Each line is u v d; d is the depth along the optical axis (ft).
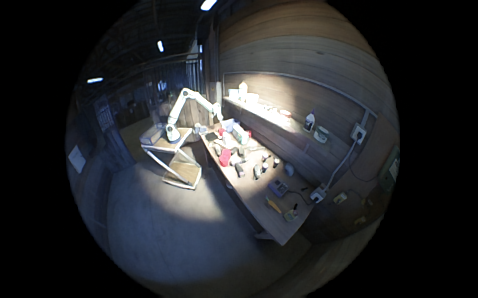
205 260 1.979
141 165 5.901
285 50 1.611
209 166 6.318
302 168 2.524
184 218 3.596
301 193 2.089
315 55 1.052
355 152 0.945
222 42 3.483
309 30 0.674
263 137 3.777
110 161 3.854
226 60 3.925
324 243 1.233
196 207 4.198
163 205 3.898
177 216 3.599
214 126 5.040
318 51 0.921
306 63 1.375
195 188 4.910
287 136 2.777
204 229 3.301
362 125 0.668
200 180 5.591
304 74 1.583
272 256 2.056
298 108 2.148
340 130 1.266
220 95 5.577
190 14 2.433
